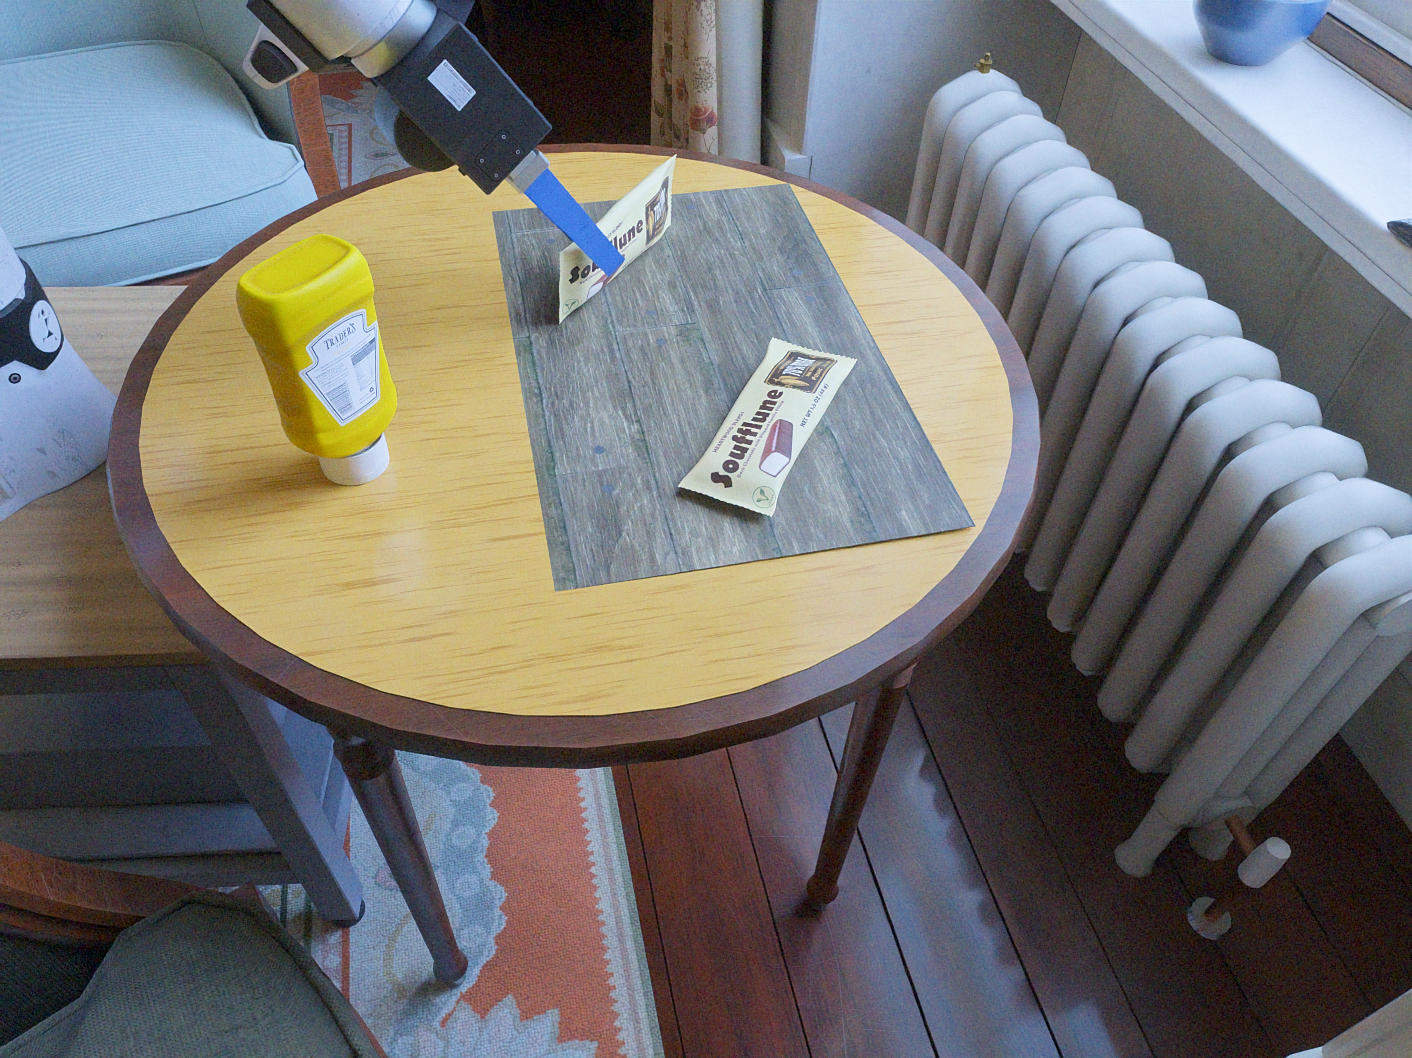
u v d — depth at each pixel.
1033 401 0.717
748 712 0.538
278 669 0.546
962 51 1.510
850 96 1.523
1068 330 1.091
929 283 0.809
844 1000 1.015
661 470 0.655
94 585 0.725
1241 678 0.880
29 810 0.964
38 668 0.695
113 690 0.721
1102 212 1.070
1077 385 1.071
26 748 0.895
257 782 0.822
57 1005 0.655
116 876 0.657
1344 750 1.218
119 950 0.629
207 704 0.737
